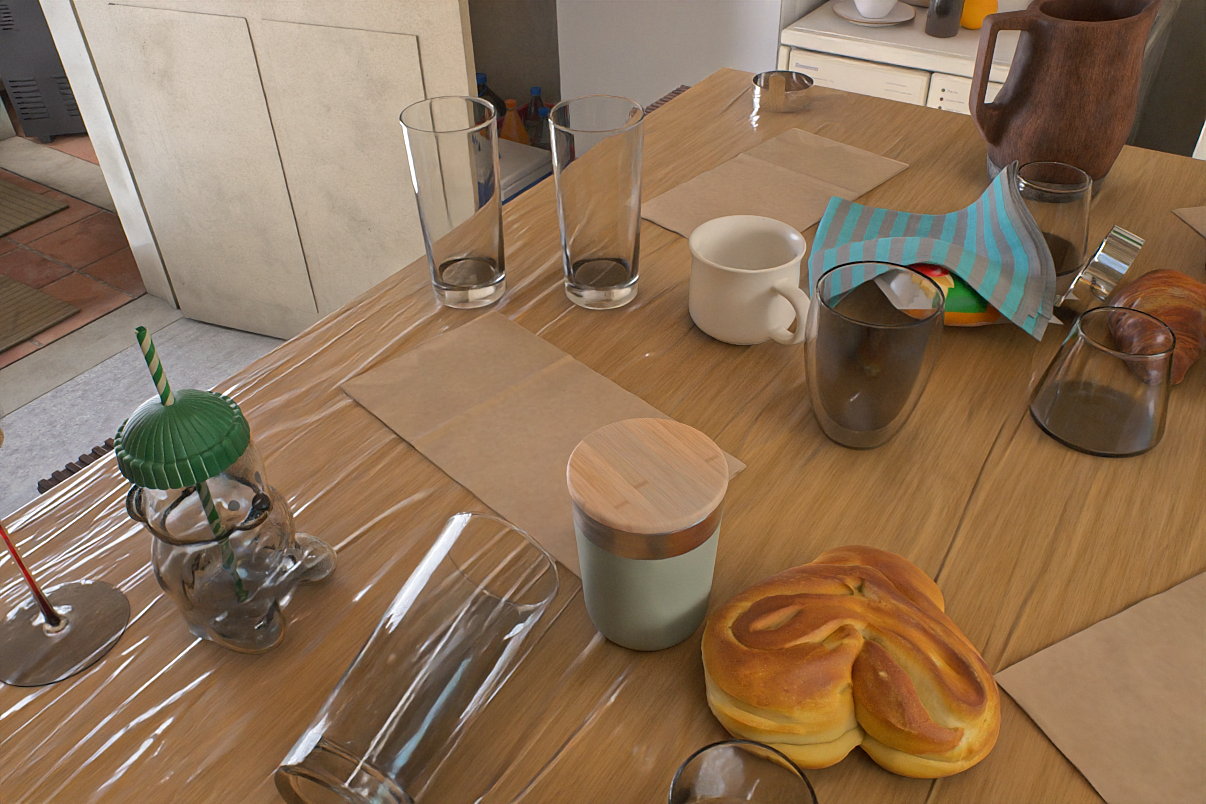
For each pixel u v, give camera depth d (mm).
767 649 485
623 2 2024
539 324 808
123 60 2160
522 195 1000
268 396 738
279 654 547
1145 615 552
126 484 663
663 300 834
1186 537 602
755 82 1197
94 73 2268
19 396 2374
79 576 597
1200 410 699
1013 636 545
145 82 2171
